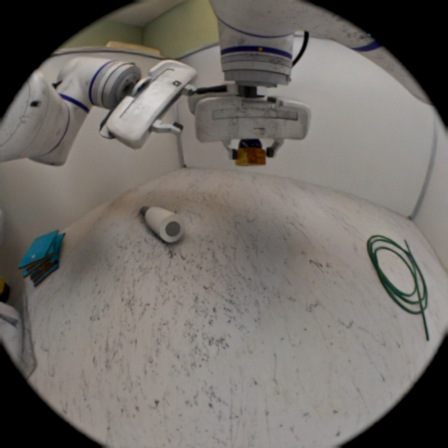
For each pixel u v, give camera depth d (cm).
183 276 21.7
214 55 36.5
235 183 55.2
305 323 14.3
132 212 40.4
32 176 18.3
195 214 36.8
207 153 75.3
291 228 30.5
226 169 75.5
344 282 17.9
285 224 31.8
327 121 38.4
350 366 7.7
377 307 12.5
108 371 8.6
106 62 7.2
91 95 10.2
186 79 16.0
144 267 23.1
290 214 35.3
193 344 13.4
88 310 14.9
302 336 13.0
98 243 28.6
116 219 37.7
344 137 38.2
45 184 24.3
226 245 27.1
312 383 7.9
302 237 27.8
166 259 24.6
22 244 18.3
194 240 28.6
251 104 15.0
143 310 16.6
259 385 9.1
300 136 20.1
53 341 8.1
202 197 45.3
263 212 36.4
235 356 12.2
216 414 6.5
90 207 45.1
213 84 48.5
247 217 34.7
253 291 19.1
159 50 54.6
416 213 27.7
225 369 11.0
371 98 19.9
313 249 24.8
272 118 17.6
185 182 59.8
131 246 27.6
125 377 8.7
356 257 21.6
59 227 33.5
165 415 5.8
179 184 58.1
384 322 10.0
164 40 46.0
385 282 15.0
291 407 6.1
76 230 34.3
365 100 22.4
